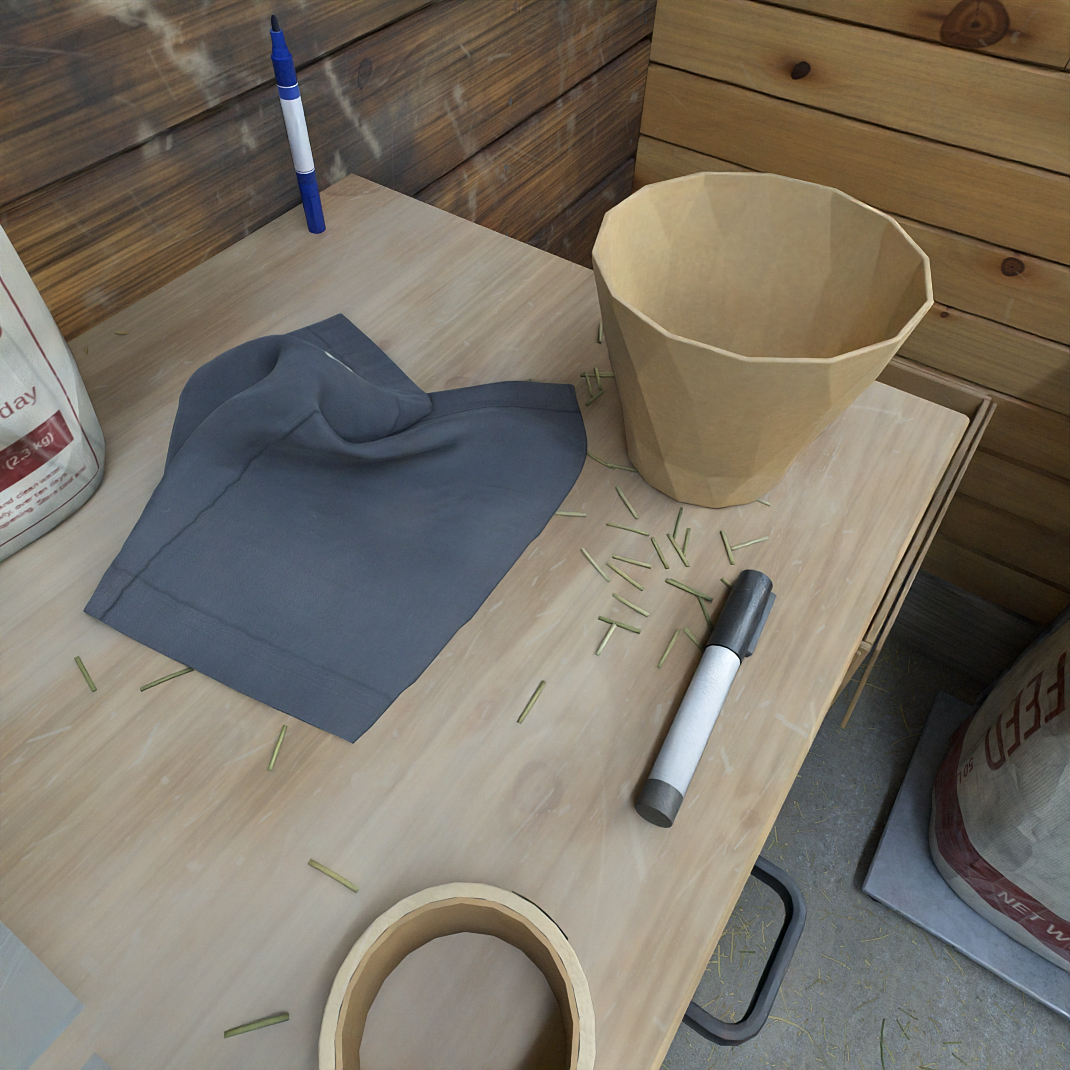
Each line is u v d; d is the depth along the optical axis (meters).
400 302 0.553
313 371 0.416
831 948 1.119
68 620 0.390
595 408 0.492
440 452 0.448
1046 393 0.997
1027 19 0.785
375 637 0.385
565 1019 0.279
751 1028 0.376
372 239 0.599
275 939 0.306
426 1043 0.287
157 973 0.299
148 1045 0.285
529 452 0.455
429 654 0.380
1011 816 0.939
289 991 0.296
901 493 0.453
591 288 0.568
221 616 0.387
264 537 0.416
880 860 1.152
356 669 0.374
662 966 0.303
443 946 0.305
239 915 0.311
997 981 1.102
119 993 0.295
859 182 0.958
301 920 0.310
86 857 0.323
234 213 0.586
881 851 1.160
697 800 0.342
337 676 0.372
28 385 0.369
